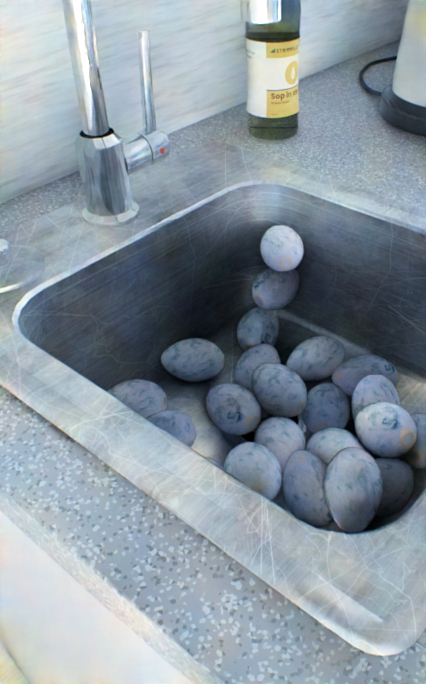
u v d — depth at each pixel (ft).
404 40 2.537
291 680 0.943
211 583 1.067
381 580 1.064
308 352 2.123
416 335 2.158
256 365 2.065
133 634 1.135
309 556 1.098
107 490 1.213
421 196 2.165
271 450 1.798
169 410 1.912
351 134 2.587
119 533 1.141
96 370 1.983
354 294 2.250
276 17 1.301
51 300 1.766
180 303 2.186
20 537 1.327
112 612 1.149
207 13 2.515
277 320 2.304
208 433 2.021
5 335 1.561
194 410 2.099
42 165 2.197
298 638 0.995
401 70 2.577
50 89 2.106
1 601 2.066
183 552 1.112
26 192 2.176
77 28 1.660
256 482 1.642
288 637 0.996
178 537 1.135
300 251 2.193
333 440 1.785
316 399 1.940
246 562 1.090
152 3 2.289
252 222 2.312
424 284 2.051
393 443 1.708
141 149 1.970
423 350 2.167
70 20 1.649
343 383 2.073
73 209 2.058
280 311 2.505
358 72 3.220
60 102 2.156
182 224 2.070
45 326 1.772
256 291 2.247
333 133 2.595
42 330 1.765
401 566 1.084
